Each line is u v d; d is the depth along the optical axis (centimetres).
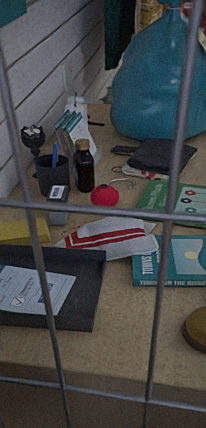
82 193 97.7
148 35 106.0
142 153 105.6
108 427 72.5
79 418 72.0
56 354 42.3
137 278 71.2
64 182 94.0
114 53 145.1
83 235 81.0
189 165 107.8
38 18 104.2
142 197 92.6
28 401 70.6
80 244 80.4
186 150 109.4
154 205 90.0
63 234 85.0
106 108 140.8
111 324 66.1
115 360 60.8
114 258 76.9
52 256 77.6
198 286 72.2
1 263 77.6
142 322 66.3
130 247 77.1
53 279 73.8
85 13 146.7
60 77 127.0
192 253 76.2
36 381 48.3
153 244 78.2
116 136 122.9
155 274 71.9
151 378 42.6
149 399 46.0
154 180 98.6
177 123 22.2
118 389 62.3
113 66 147.9
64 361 60.9
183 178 102.5
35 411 73.0
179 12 107.2
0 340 64.0
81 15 142.0
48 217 90.0
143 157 104.0
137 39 110.9
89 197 96.2
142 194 93.6
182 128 22.4
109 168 107.3
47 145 118.7
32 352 62.2
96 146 117.7
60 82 127.6
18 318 64.3
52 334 39.8
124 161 110.2
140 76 106.2
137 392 61.9
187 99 21.3
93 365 60.3
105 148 116.6
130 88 109.0
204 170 105.5
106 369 59.7
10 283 73.2
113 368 59.8
